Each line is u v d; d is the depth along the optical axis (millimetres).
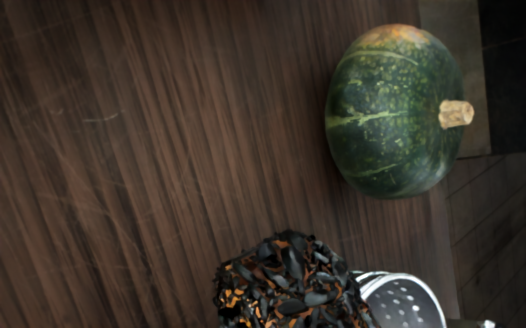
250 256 135
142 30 175
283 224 233
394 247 302
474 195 2463
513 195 2816
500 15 1630
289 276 137
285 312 130
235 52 204
